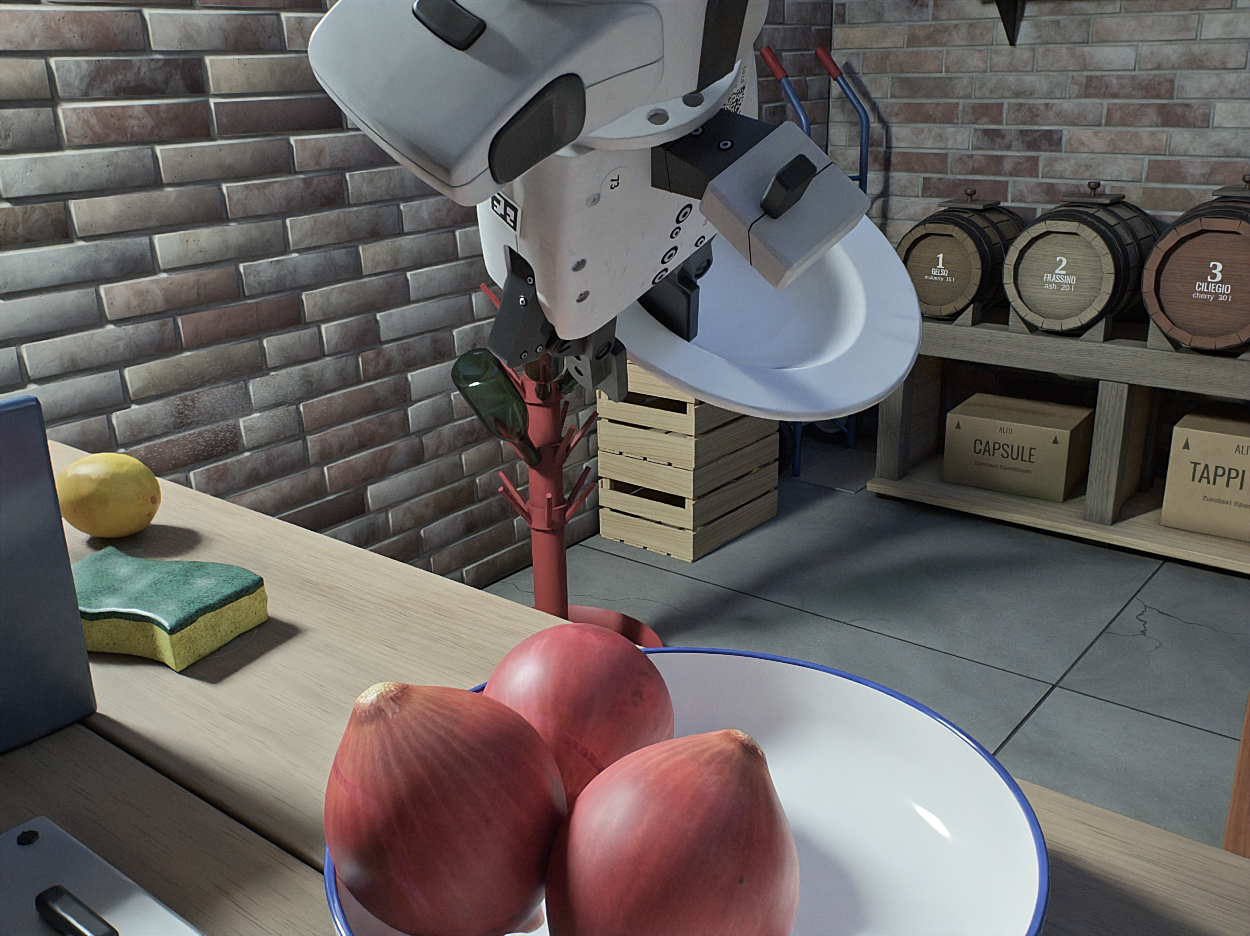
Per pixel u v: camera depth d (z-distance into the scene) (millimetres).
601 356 467
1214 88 2987
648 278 430
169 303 2045
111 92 1898
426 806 318
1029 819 363
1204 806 1949
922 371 3346
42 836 430
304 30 2153
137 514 718
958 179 3463
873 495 3376
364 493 2479
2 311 1828
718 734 343
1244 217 2567
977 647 2490
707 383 483
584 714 384
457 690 352
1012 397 3366
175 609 577
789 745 463
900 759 436
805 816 433
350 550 712
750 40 328
